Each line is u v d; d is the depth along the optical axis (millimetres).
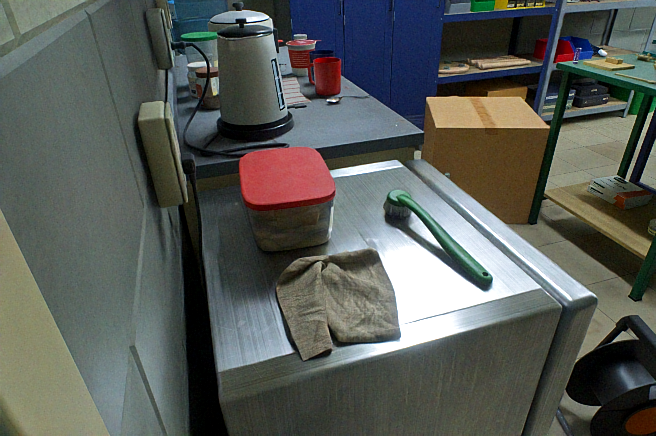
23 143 189
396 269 633
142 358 334
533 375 619
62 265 208
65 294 205
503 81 3385
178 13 2637
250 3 2727
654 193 2239
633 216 1966
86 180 275
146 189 525
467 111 2233
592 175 2721
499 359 573
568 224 2254
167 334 473
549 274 619
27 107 201
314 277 581
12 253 130
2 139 170
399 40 2662
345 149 952
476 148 2080
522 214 2238
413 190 839
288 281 611
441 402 582
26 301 133
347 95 1263
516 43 3394
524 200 2196
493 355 564
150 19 925
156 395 360
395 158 1002
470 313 552
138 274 385
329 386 495
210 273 638
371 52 2647
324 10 2449
